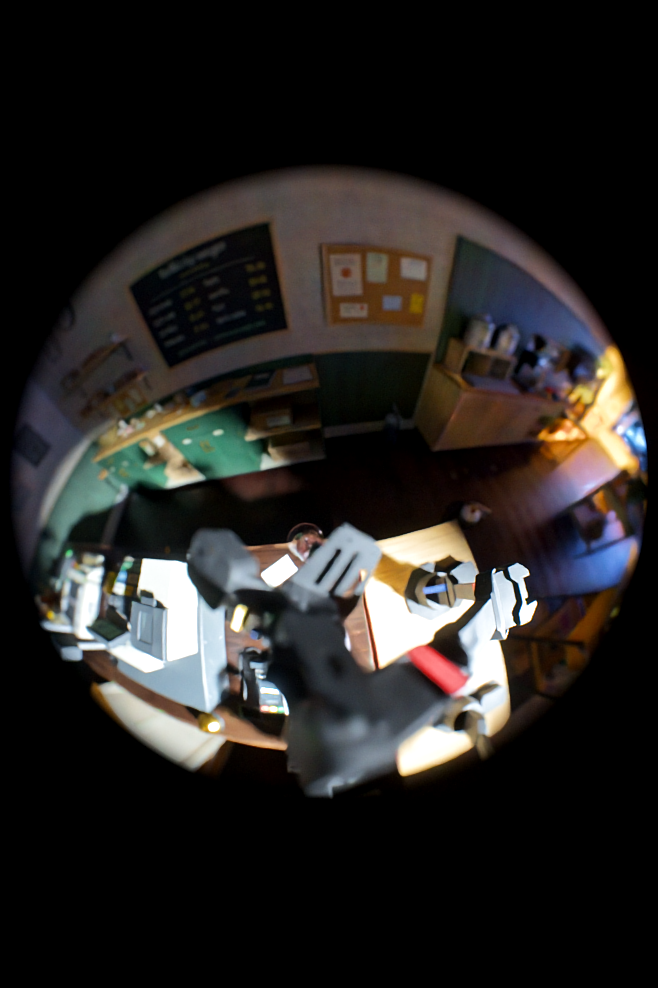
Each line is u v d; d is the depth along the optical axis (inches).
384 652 16.34
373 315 39.54
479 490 59.95
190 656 9.48
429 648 3.11
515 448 71.52
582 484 50.85
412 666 2.54
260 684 10.29
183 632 9.51
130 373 32.19
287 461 70.04
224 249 18.31
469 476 64.19
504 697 7.04
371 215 14.83
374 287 32.26
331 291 33.15
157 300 22.32
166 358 37.45
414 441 77.35
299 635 2.69
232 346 41.58
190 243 13.65
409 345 48.15
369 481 66.87
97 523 49.45
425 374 57.50
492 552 45.70
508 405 47.64
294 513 61.75
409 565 22.64
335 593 5.16
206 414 43.82
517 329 33.90
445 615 17.80
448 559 22.20
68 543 19.26
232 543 4.32
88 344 19.28
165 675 7.69
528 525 47.67
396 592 20.77
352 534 5.22
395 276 29.05
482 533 50.19
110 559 18.35
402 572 22.22
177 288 22.28
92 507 47.77
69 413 31.16
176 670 8.32
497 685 8.91
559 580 31.51
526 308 25.53
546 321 25.70
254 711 9.61
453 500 58.98
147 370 36.30
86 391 30.30
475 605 5.35
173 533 59.13
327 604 4.67
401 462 70.89
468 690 10.35
